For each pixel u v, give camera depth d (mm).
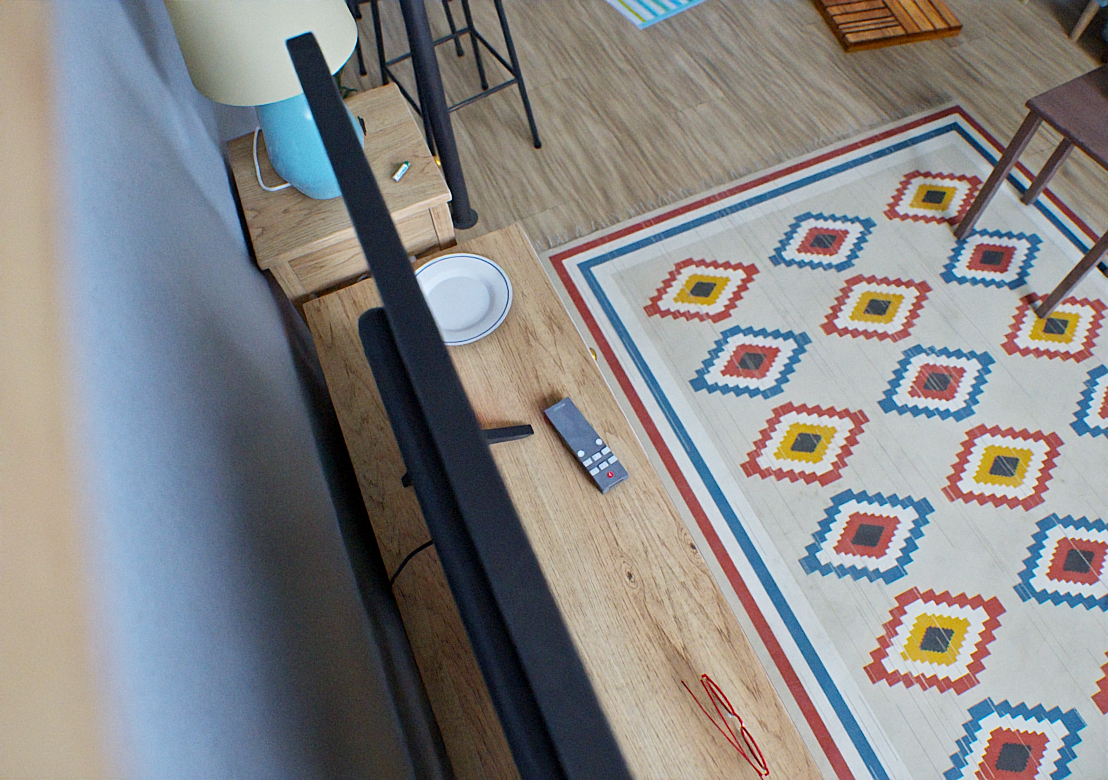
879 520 1461
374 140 1248
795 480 1516
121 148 707
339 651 766
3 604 51
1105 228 1799
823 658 1338
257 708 504
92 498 402
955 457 1517
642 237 1866
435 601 948
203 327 754
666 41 2266
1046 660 1306
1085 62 2117
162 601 434
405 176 1199
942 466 1509
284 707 553
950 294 1722
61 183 91
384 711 842
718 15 2318
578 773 296
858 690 1306
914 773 1232
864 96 2089
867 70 2145
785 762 828
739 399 1618
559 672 317
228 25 841
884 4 2253
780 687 1319
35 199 82
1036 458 1503
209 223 970
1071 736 1240
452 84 2225
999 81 2093
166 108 974
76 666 56
